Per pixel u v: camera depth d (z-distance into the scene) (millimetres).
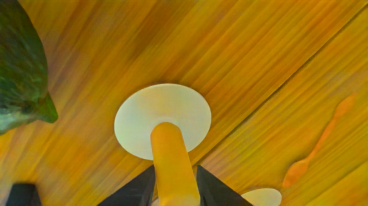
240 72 178
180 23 150
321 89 202
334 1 159
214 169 233
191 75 172
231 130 209
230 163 233
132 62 159
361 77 203
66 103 166
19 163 188
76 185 213
